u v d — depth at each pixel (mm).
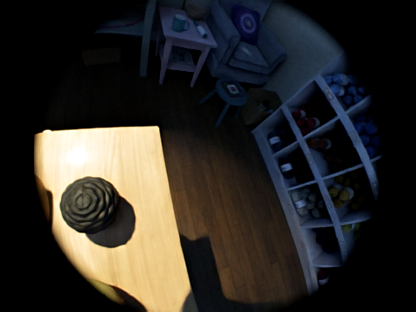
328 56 1074
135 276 166
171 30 947
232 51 1169
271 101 1643
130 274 165
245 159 1343
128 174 213
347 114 798
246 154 1372
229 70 1332
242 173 1268
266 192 1284
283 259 1086
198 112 1357
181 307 168
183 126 1234
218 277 875
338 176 1016
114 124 1020
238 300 852
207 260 896
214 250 937
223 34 1101
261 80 1555
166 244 195
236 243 1008
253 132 1509
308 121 1023
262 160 1418
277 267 1041
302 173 1243
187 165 1107
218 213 1049
